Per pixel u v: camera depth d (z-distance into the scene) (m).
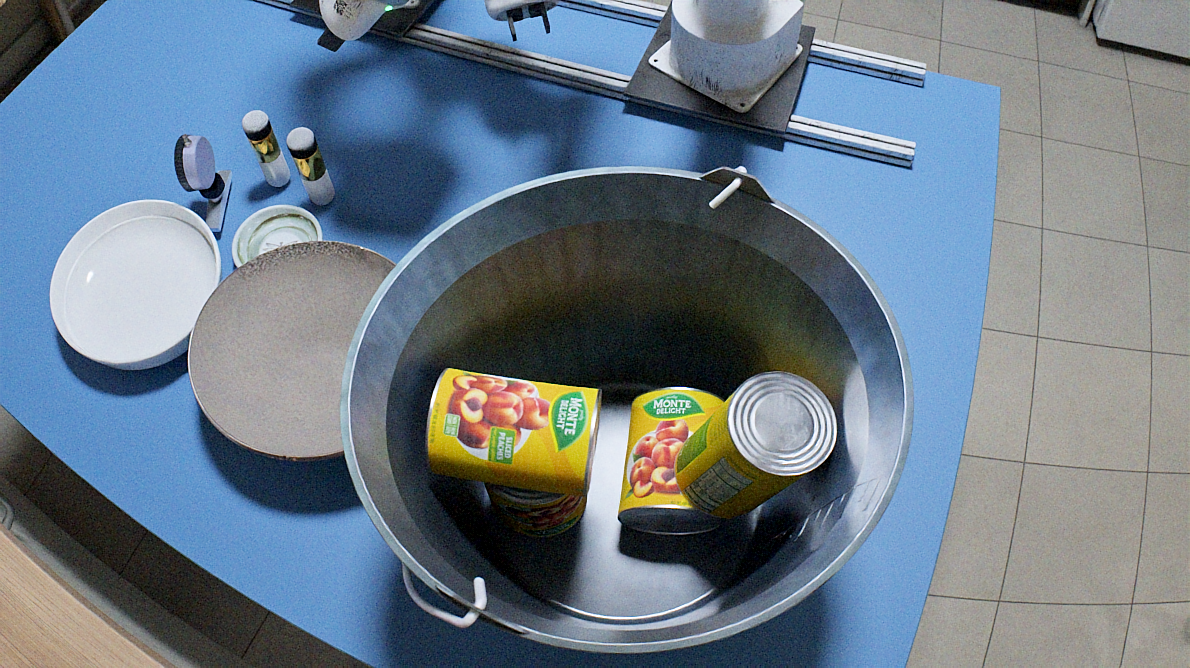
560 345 0.620
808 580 0.331
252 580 0.505
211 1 1.108
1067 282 1.552
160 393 0.640
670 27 0.994
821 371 0.509
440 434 0.463
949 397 0.625
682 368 0.636
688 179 0.548
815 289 0.509
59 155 0.874
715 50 0.863
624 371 0.652
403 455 0.452
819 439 0.462
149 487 0.561
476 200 0.834
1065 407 1.316
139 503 0.546
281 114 0.933
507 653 0.472
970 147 0.854
